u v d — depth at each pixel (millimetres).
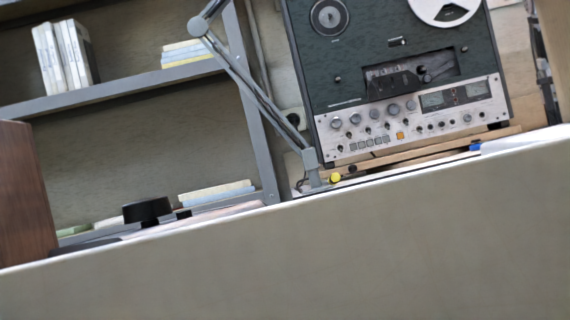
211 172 2651
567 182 312
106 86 2337
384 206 312
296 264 312
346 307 312
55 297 311
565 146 312
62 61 2411
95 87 2337
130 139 2651
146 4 2654
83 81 2404
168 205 725
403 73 2211
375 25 2247
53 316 311
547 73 2426
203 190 2385
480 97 2245
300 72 2249
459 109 2245
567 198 312
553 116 2002
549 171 312
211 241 312
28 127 880
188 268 312
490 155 314
